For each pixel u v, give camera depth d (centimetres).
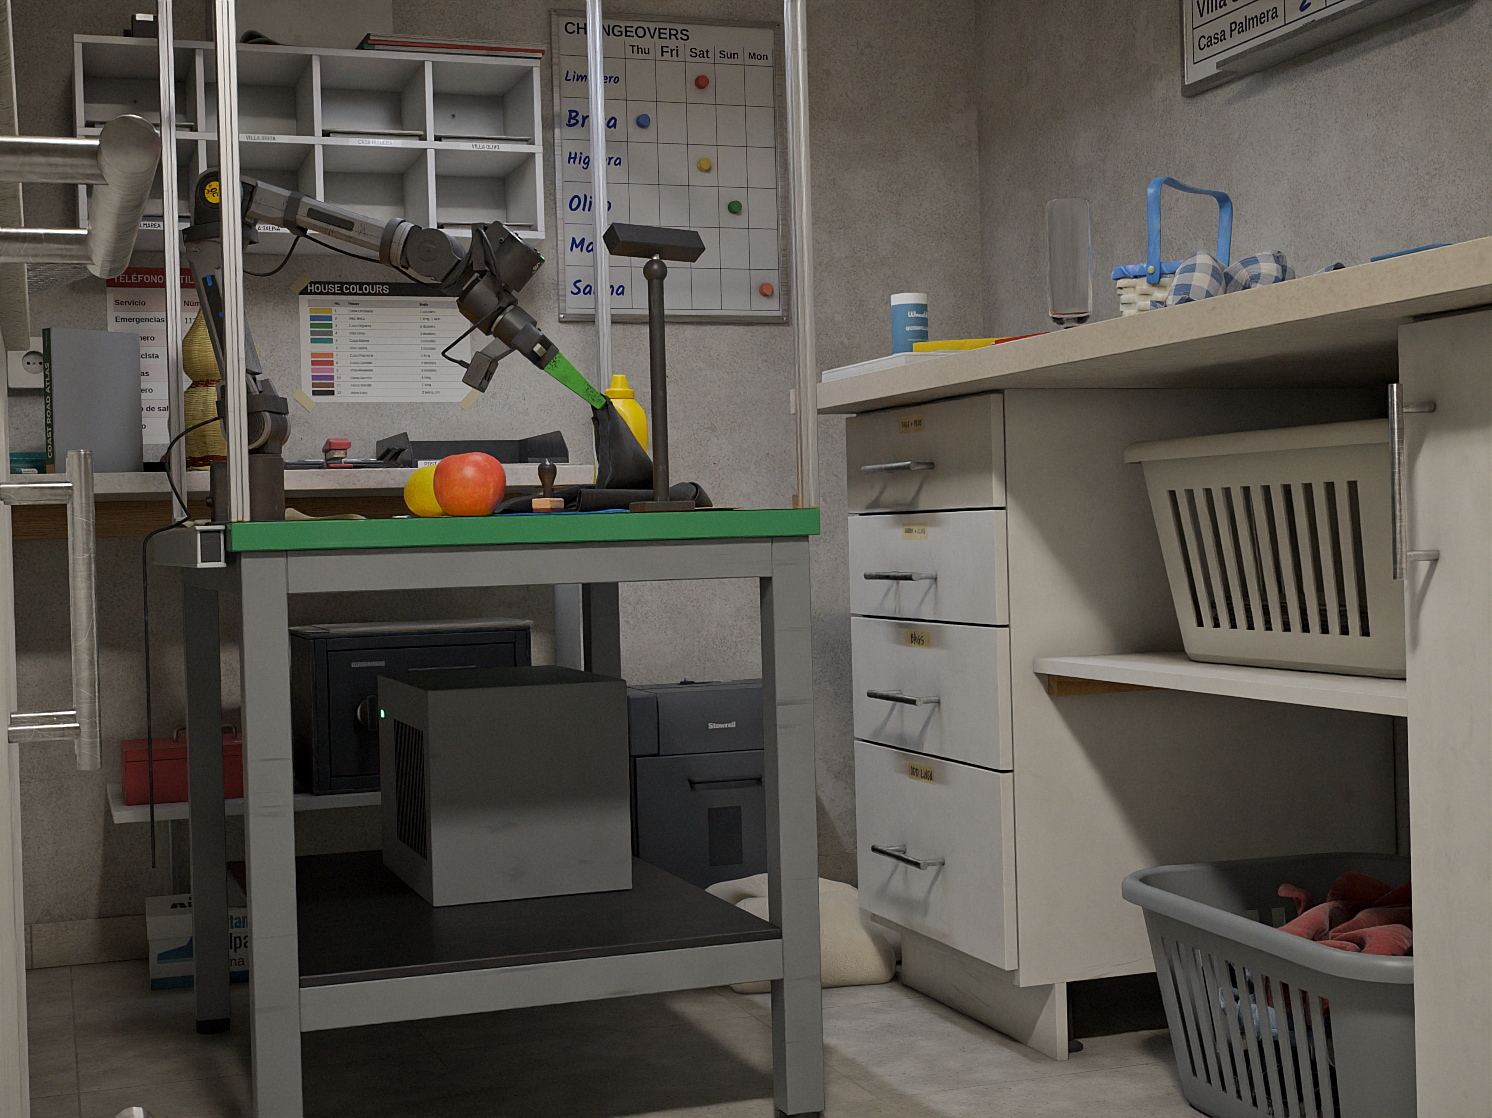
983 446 254.4
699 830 339.6
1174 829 260.8
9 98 58.4
